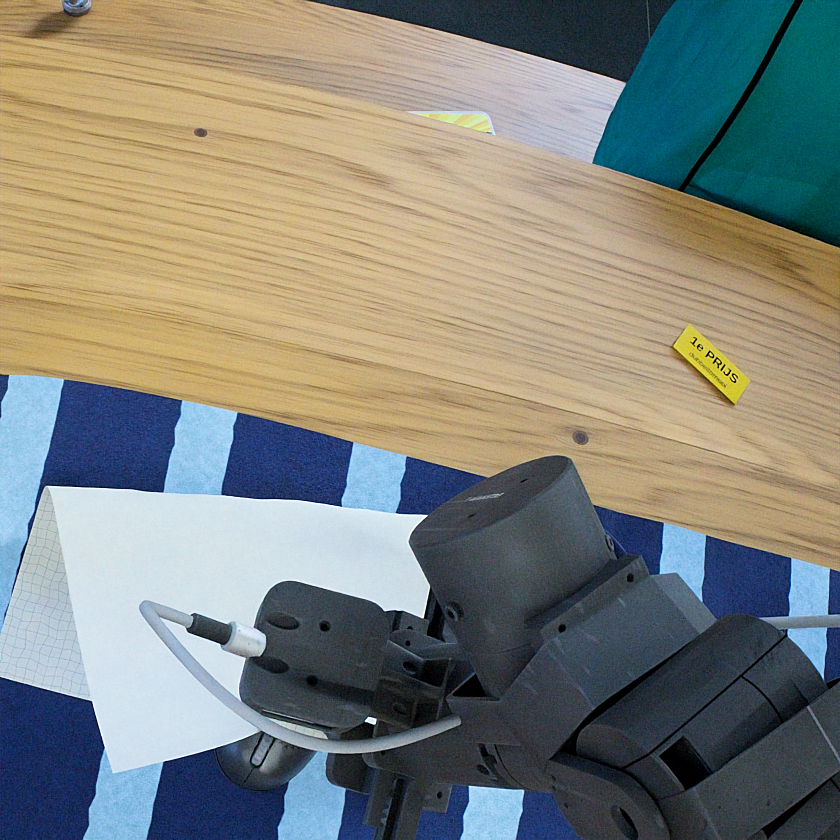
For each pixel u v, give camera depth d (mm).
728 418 638
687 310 656
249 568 572
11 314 653
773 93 681
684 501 624
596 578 338
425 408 638
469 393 641
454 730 403
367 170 679
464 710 379
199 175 678
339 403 639
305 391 641
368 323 652
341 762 461
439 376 643
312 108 691
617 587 331
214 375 643
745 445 633
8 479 625
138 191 675
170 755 520
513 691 340
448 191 676
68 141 684
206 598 568
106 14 1071
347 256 663
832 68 647
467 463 630
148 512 583
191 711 537
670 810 281
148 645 558
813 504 624
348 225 669
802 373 646
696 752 277
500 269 662
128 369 644
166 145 683
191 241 665
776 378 645
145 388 641
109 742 528
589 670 320
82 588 568
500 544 337
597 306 656
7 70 700
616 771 299
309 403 639
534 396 640
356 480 624
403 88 1048
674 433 635
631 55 1605
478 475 625
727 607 604
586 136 1037
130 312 653
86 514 581
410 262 662
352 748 361
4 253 664
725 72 692
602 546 344
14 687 595
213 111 690
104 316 653
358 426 635
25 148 683
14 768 585
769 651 286
